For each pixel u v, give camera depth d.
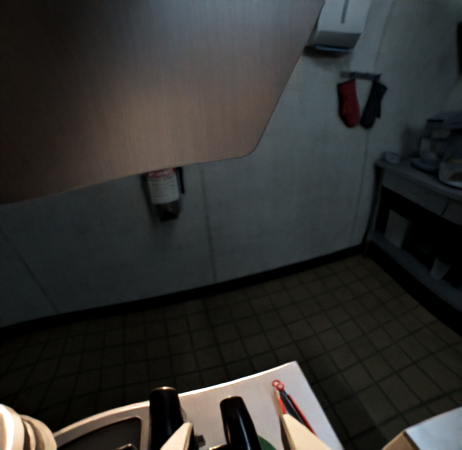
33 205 1.142
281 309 1.689
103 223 1.336
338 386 1.154
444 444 0.312
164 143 0.185
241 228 1.639
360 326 1.482
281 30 0.162
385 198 1.931
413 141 1.716
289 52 0.172
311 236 1.866
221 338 1.511
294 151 1.470
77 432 0.290
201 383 1.241
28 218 1.165
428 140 1.496
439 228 1.841
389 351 1.286
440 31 1.329
